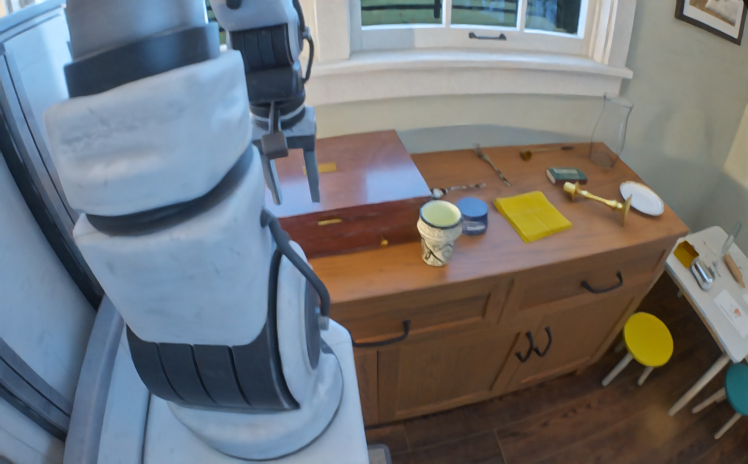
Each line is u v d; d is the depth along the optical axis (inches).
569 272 32.90
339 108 38.82
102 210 5.19
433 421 53.50
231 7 10.96
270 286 8.11
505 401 54.85
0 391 6.11
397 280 29.73
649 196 36.35
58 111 4.51
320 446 11.11
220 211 6.08
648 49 37.35
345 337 14.20
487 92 39.33
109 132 4.78
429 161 41.90
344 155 33.87
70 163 4.97
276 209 28.64
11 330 7.46
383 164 32.57
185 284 6.44
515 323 36.95
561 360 48.18
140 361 7.80
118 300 6.76
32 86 8.64
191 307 6.87
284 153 15.37
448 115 41.42
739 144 49.93
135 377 11.58
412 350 36.34
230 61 6.20
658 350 46.16
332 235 30.13
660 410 48.56
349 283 29.68
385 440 51.68
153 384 8.10
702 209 64.09
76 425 8.05
